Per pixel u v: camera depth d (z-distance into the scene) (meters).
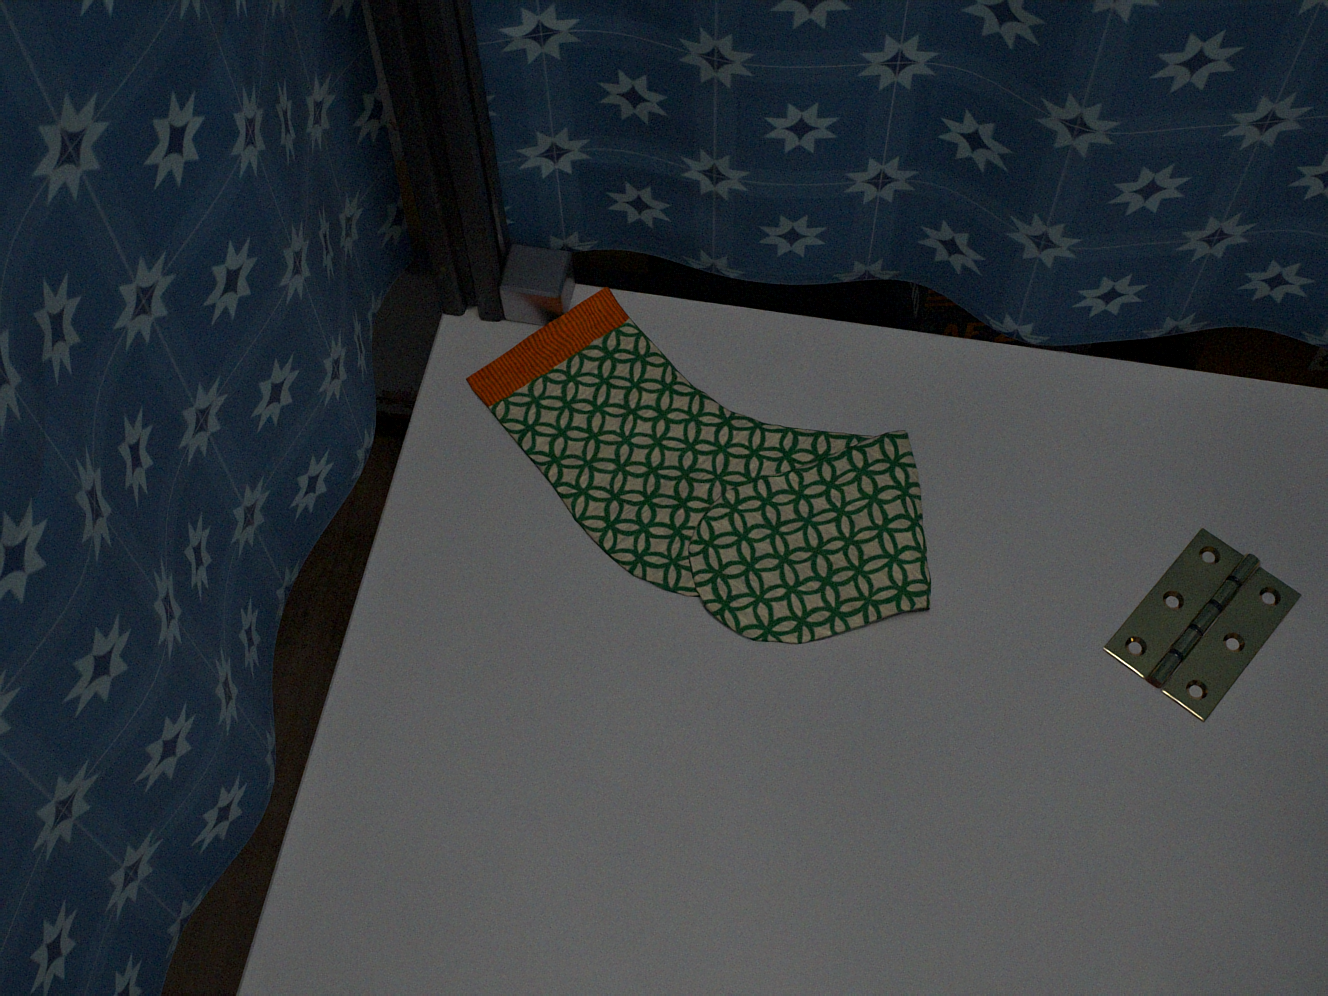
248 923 1.384
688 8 0.642
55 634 0.468
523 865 0.653
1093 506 0.725
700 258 0.783
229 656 0.625
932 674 0.688
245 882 1.401
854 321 1.509
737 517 0.720
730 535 0.716
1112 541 0.717
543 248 0.766
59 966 0.536
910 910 0.641
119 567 0.501
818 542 0.712
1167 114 0.631
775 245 0.760
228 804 0.627
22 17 0.417
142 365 0.531
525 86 0.694
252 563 0.662
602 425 0.747
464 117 0.654
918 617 0.701
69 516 0.462
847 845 0.654
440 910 0.645
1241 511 0.723
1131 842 0.652
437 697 0.688
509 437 0.748
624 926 0.640
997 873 0.647
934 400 0.753
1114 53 0.603
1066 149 0.653
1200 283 0.733
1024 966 0.630
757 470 0.735
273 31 0.587
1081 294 0.731
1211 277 0.730
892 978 0.629
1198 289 0.737
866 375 0.760
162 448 0.558
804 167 0.712
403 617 0.706
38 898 0.514
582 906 0.644
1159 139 0.644
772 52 0.652
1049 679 0.686
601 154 0.737
